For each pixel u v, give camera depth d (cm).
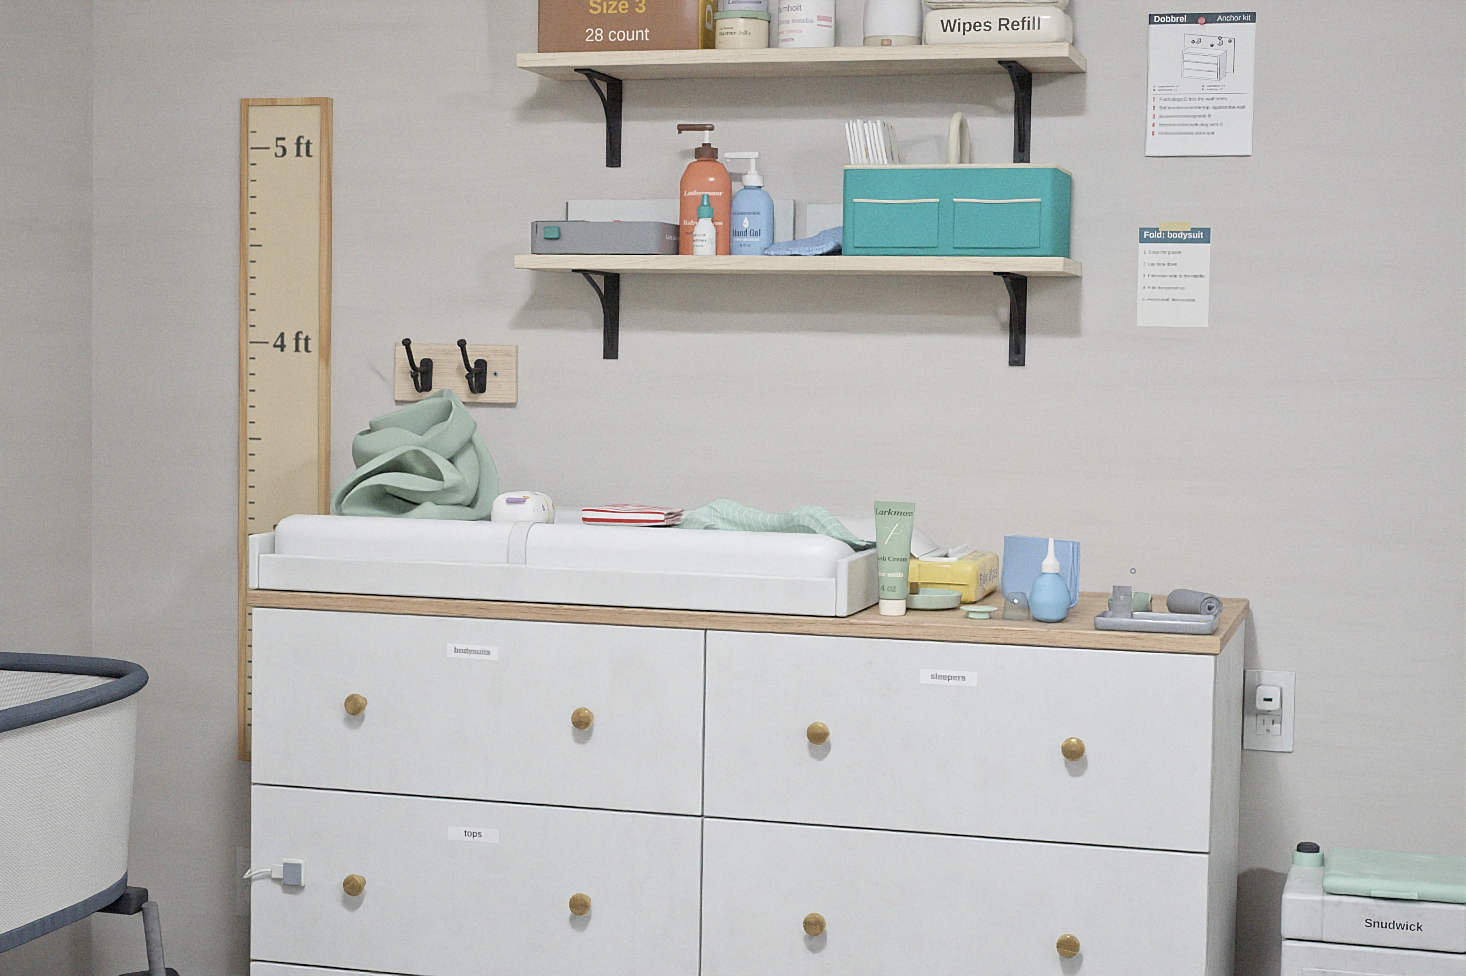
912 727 297.4
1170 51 334.9
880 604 304.7
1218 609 302.0
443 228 367.2
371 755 318.3
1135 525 339.8
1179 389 337.1
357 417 372.9
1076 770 291.9
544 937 312.6
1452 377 326.7
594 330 361.2
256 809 323.5
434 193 367.4
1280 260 332.4
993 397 344.6
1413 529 329.2
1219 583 336.9
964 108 343.7
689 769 305.9
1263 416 334.1
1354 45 328.1
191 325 380.1
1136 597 306.1
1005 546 314.9
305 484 374.1
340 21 370.3
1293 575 334.0
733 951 305.4
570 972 311.9
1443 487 327.8
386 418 339.2
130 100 381.2
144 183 381.2
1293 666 334.6
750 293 354.0
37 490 371.3
